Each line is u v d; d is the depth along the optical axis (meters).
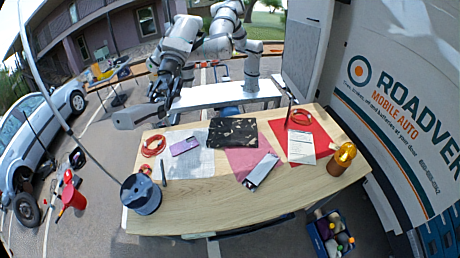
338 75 1.016
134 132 2.062
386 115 0.639
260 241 1.032
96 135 2.038
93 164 1.587
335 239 0.831
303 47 1.163
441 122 0.245
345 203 1.162
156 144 0.755
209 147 0.720
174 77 0.427
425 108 0.347
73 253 0.606
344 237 0.770
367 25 0.593
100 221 1.030
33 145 1.022
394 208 0.525
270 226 1.054
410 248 0.283
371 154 0.791
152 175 0.614
